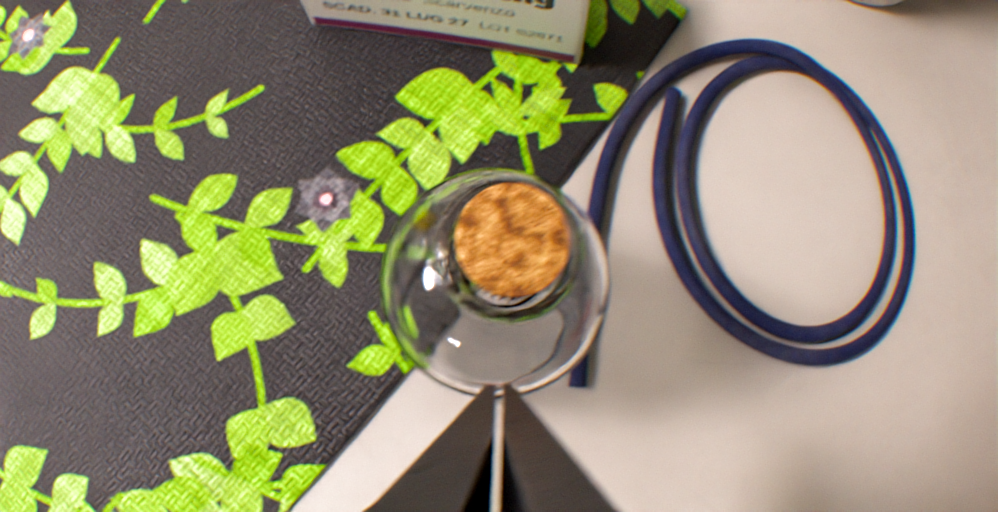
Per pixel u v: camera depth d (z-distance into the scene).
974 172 0.198
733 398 0.211
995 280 0.189
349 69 0.256
